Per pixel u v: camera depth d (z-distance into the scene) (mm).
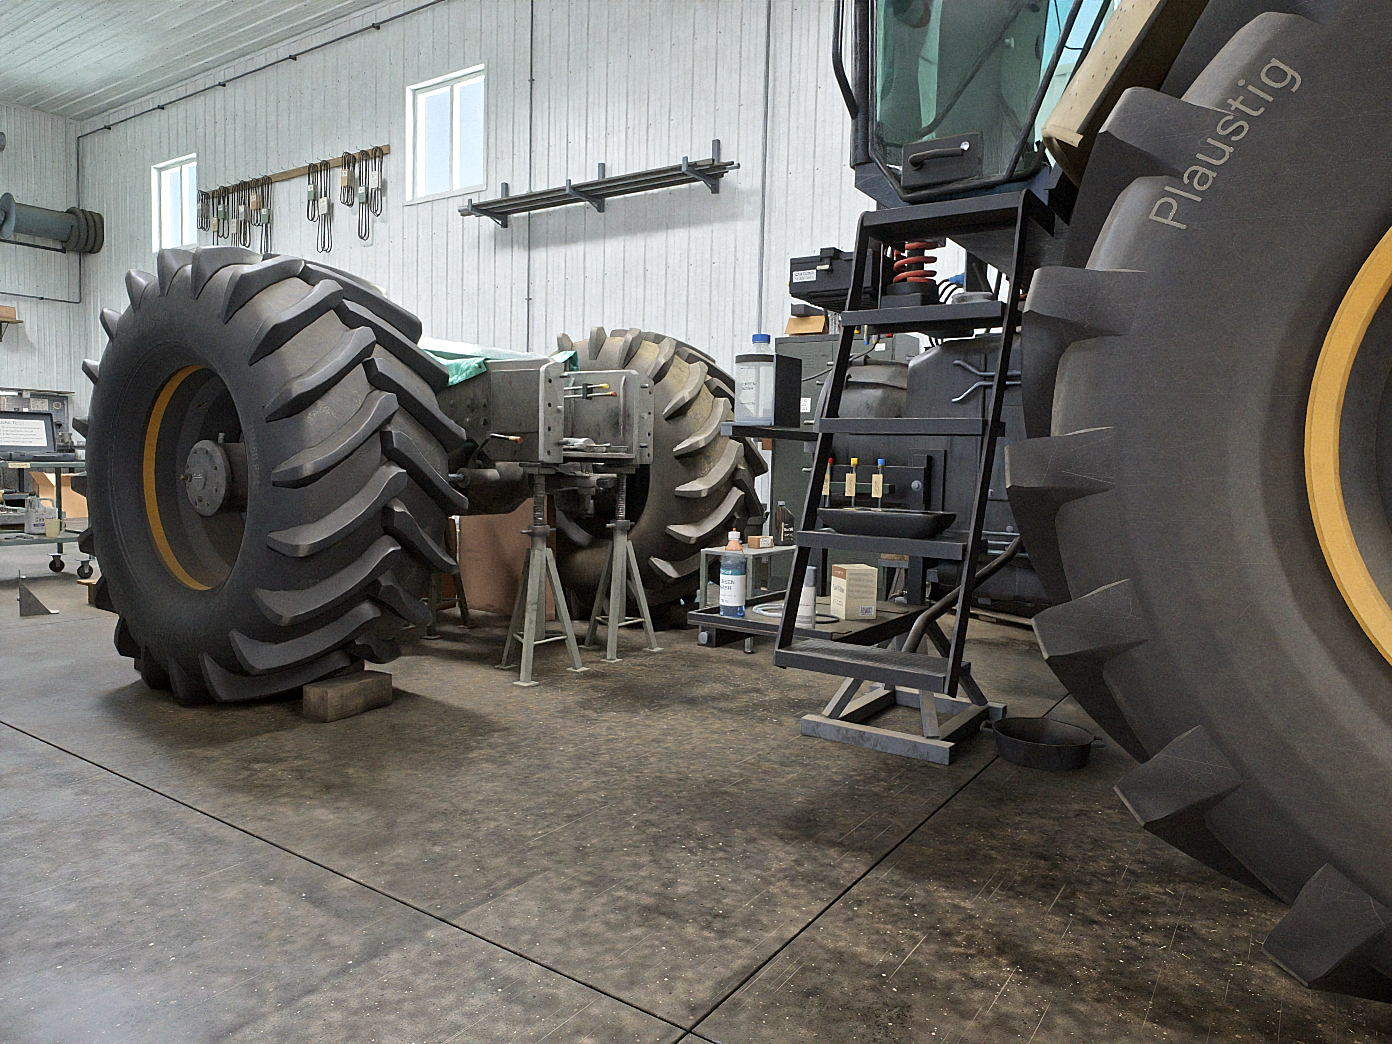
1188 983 1747
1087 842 2389
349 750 2965
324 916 1914
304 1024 1555
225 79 11383
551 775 2783
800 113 7020
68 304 13533
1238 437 1512
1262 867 1528
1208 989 1729
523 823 2419
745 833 2391
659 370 4930
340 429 3062
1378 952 1437
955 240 2662
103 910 1916
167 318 3323
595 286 8213
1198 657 1531
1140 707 1615
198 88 11728
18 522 9553
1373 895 1412
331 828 2356
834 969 1764
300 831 2333
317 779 2700
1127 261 1578
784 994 1678
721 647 4711
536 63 8501
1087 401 1626
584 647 4580
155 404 3624
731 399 5185
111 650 4294
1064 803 2661
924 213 2239
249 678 3291
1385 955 1430
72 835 2275
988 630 5382
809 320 6646
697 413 4945
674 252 7722
